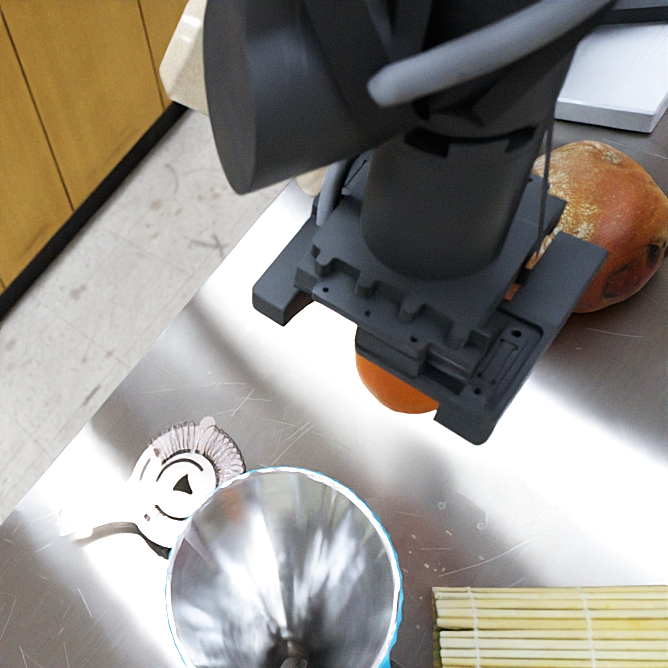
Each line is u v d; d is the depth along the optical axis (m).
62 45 1.897
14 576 0.541
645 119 0.485
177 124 2.324
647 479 0.384
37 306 2.168
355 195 0.306
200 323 0.587
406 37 0.202
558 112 0.526
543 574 0.384
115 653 0.471
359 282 0.283
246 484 0.375
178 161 2.222
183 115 2.335
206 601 0.376
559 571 0.381
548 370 0.439
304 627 0.391
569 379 0.430
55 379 1.970
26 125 1.927
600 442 0.404
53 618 0.506
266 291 0.323
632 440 0.397
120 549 0.511
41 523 0.555
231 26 0.213
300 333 0.537
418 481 0.440
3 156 1.922
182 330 0.592
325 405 0.496
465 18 0.208
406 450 0.453
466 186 0.242
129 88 2.091
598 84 0.511
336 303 0.287
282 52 0.204
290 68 0.205
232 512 0.380
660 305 0.428
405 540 0.425
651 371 0.411
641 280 0.424
